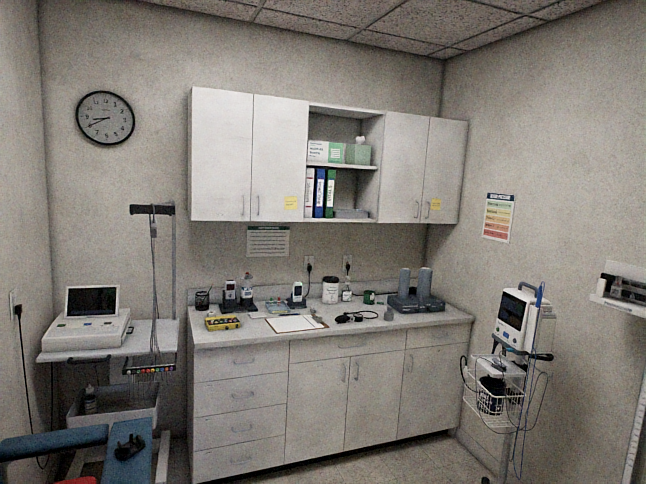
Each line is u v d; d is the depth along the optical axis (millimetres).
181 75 2303
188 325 2427
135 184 2314
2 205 1553
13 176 1670
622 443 1798
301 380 2274
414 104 2877
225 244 2561
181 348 2574
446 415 2728
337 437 2432
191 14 2268
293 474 2394
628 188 1768
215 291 2570
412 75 2832
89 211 2254
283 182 2288
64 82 2109
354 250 2906
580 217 1971
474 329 2647
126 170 2285
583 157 1955
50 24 2046
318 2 2042
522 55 2282
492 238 2492
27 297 1833
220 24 2330
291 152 2275
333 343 2308
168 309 2503
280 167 2267
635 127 1740
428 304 2653
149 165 2324
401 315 2576
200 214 2154
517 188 2320
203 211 2157
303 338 2205
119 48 2171
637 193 1734
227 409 2141
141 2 2171
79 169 2201
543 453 2172
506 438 1987
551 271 2120
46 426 2116
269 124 2204
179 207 2423
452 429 2825
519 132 2304
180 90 2314
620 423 1805
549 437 2138
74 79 2122
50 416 2192
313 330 2245
